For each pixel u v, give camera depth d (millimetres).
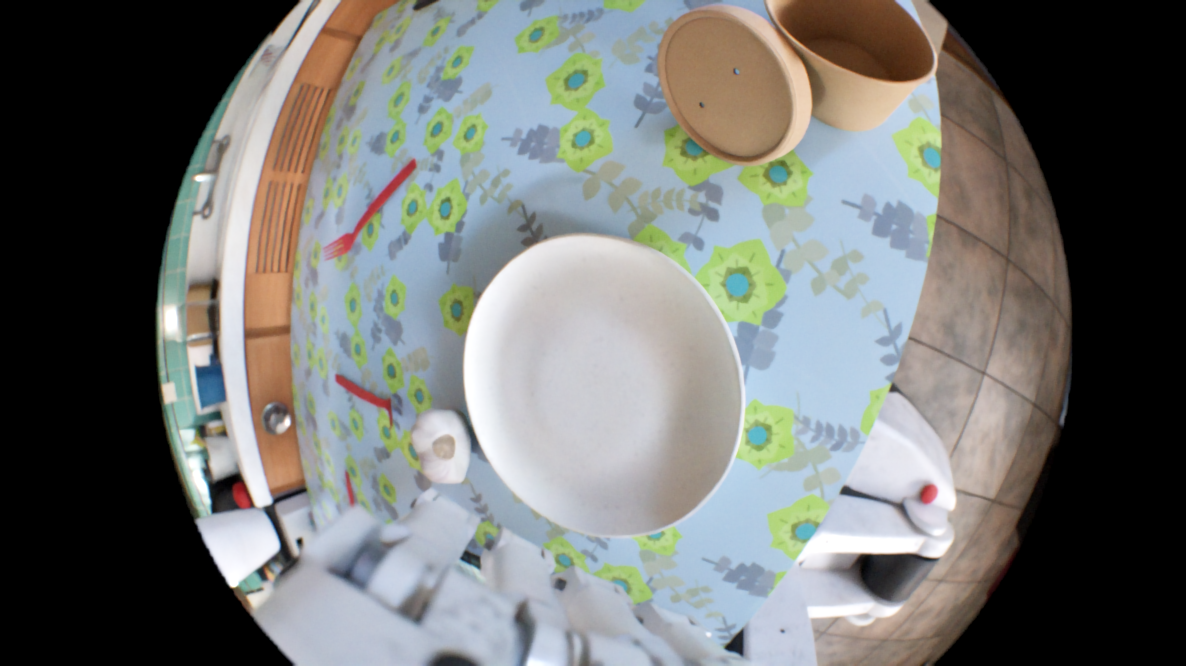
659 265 222
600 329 251
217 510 557
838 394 201
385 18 372
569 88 252
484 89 287
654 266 226
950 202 659
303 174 521
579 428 265
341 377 427
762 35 120
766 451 222
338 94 426
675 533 254
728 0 192
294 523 619
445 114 309
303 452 578
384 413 391
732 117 177
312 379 493
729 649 274
